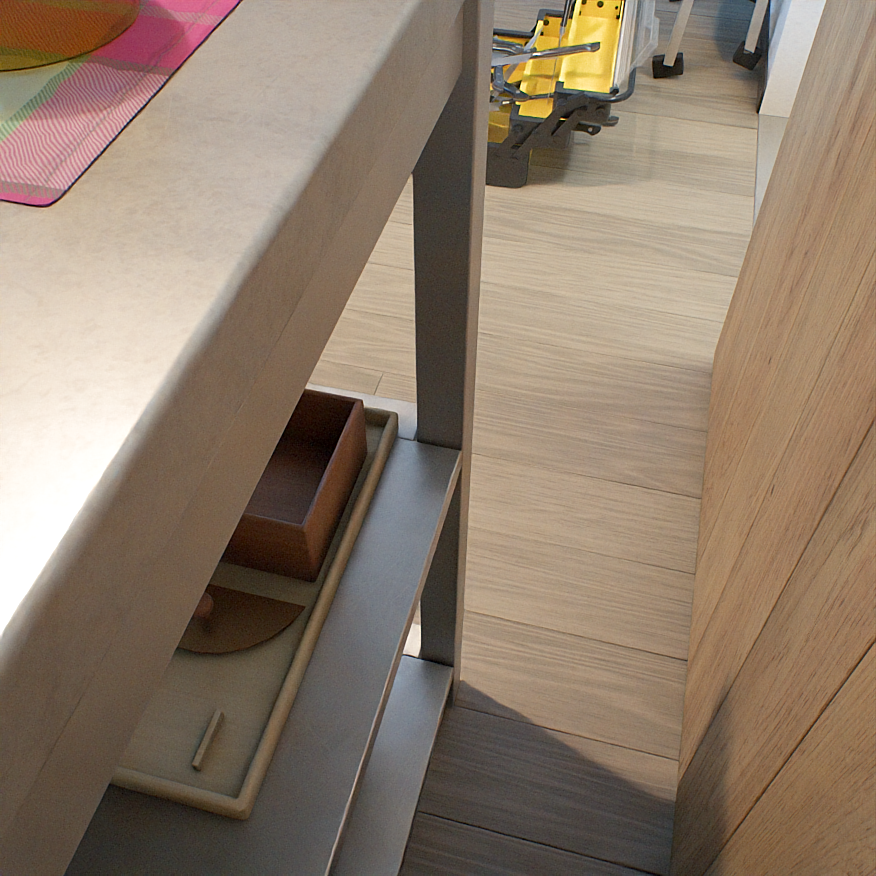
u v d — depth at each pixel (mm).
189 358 199
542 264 1527
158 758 520
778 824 553
